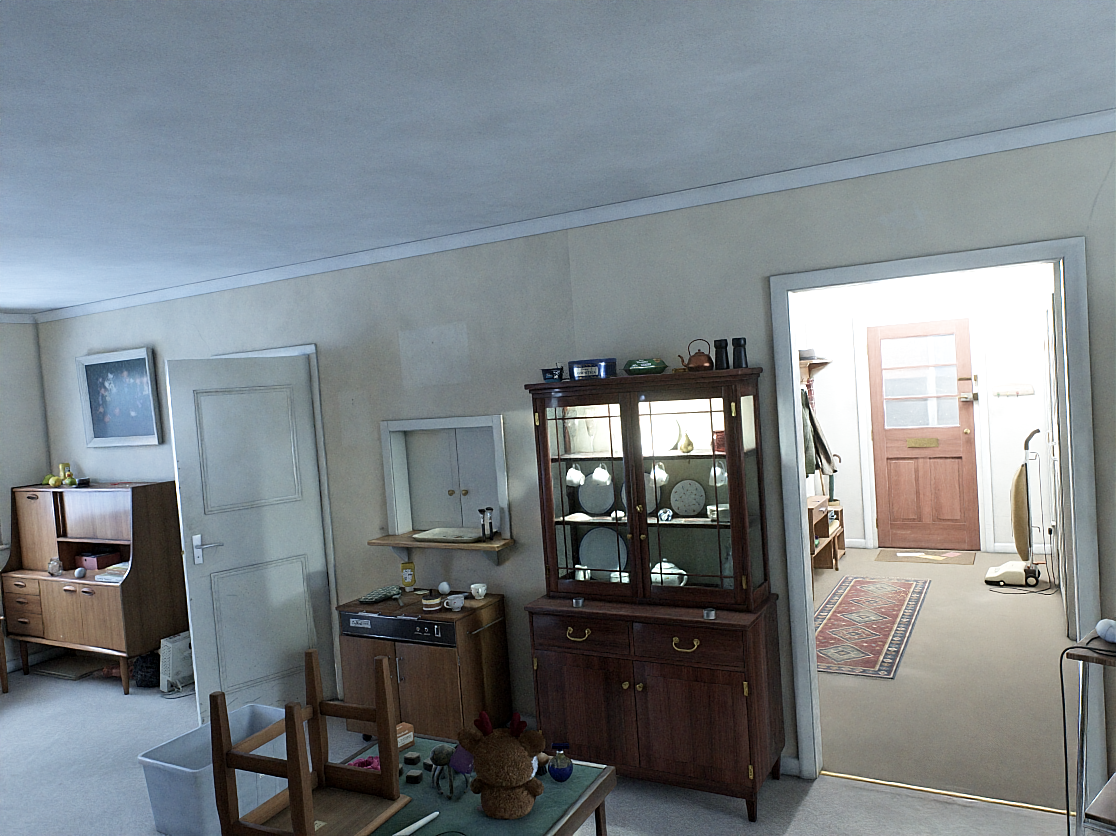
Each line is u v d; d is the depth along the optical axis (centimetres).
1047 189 288.5
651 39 190.2
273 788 354.3
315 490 469.3
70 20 161.1
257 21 167.2
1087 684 215.7
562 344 387.5
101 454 571.6
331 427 463.6
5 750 436.0
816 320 770.0
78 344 575.1
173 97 204.3
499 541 404.9
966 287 707.1
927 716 395.9
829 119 262.2
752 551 347.5
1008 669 447.2
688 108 241.3
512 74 205.3
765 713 323.8
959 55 214.6
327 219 353.8
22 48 171.6
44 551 560.0
